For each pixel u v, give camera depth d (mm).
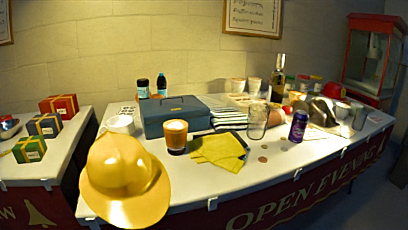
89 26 786
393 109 1660
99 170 353
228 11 970
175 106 689
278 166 504
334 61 1450
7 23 584
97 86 920
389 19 866
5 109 747
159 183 426
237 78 1104
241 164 510
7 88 716
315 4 1146
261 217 533
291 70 1307
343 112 790
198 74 1087
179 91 1090
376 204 976
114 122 657
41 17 669
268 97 804
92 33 806
